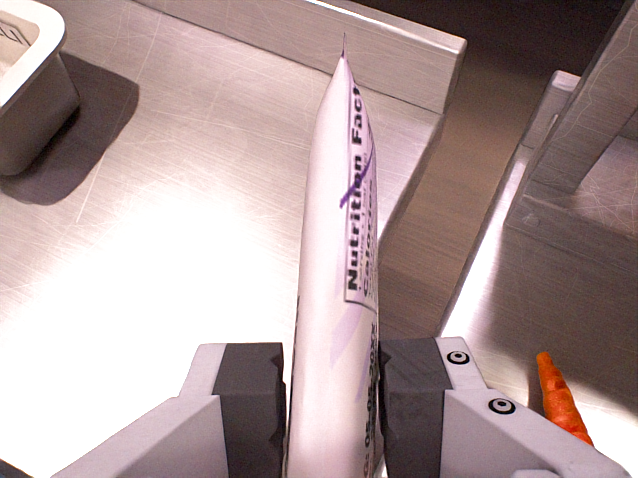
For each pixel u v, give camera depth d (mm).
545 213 298
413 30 318
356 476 80
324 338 81
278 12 353
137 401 295
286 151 358
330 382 80
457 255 1243
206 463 80
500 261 320
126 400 296
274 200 343
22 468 284
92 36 408
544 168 282
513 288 313
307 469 77
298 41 368
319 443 77
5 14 334
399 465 86
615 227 283
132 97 382
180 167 357
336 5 329
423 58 327
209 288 321
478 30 1521
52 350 309
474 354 298
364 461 85
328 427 78
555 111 314
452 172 1335
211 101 378
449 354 88
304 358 82
